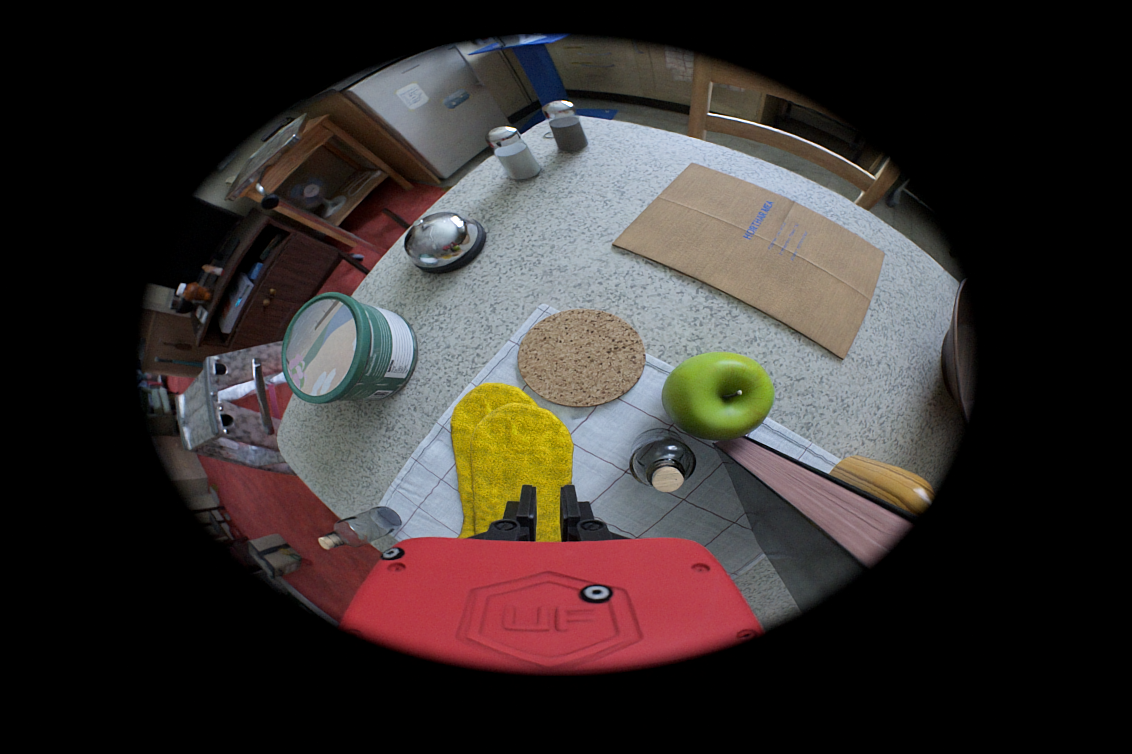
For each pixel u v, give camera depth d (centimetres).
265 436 47.9
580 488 24.5
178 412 46.0
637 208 27.3
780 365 22.6
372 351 24.0
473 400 27.1
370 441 30.1
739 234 24.4
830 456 20.0
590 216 28.2
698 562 6.7
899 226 76.5
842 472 17.9
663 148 27.8
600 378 25.1
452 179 128.7
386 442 29.6
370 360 24.0
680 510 22.4
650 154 28.0
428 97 75.2
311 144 72.3
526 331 27.7
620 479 24.0
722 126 38.6
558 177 29.9
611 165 28.8
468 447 26.4
